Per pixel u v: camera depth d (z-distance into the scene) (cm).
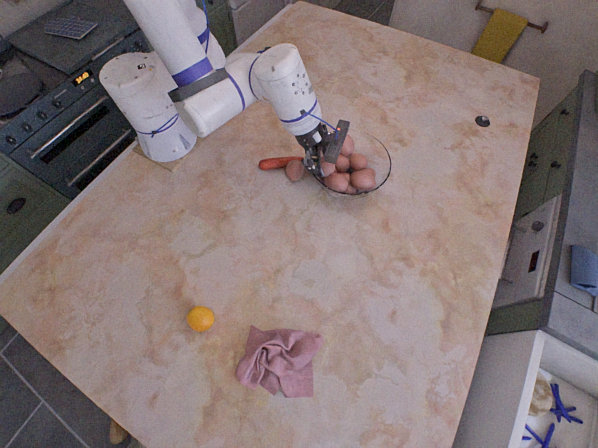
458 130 99.9
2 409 133.5
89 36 124.7
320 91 108.5
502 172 91.6
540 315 73.0
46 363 144.1
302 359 63.8
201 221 83.0
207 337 68.7
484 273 76.1
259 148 95.5
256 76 51.8
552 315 69.8
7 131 105.4
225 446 58.7
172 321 70.3
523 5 141.2
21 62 122.0
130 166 92.2
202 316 64.9
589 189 87.6
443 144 96.8
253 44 122.8
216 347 67.7
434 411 61.7
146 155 91.5
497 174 91.3
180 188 88.2
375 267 76.9
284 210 84.7
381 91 108.8
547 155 120.3
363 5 306.8
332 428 60.3
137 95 69.5
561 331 68.0
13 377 140.5
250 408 62.0
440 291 73.9
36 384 139.4
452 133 99.2
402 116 102.7
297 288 74.3
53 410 134.5
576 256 75.1
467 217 83.9
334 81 111.3
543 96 170.8
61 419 132.9
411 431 60.0
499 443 63.5
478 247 79.6
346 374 65.2
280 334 68.3
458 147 96.3
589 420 80.5
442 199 86.7
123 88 66.7
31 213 132.0
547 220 93.7
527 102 107.5
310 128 61.4
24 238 134.0
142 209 84.8
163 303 72.3
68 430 130.7
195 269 76.4
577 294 72.2
